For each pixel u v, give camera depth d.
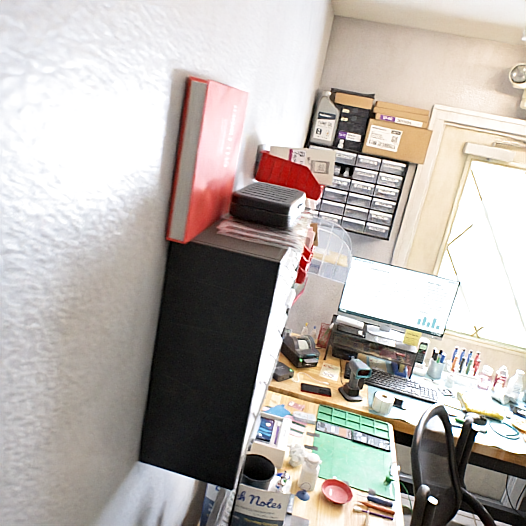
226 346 0.771
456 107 2.495
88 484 0.656
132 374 0.729
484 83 2.445
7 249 0.377
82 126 0.441
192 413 0.812
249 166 1.239
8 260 0.381
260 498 1.229
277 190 0.928
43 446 0.507
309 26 1.719
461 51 2.432
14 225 0.379
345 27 2.509
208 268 0.747
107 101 0.474
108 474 0.726
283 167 1.301
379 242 2.729
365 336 2.476
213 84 0.678
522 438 2.164
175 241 0.721
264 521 1.247
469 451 1.937
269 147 1.475
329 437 1.936
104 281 0.560
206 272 0.749
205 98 0.664
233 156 0.905
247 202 0.817
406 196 2.644
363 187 2.521
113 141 0.504
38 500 0.524
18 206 0.378
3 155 0.349
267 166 1.309
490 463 2.102
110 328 0.608
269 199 0.825
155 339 0.800
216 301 0.757
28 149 0.374
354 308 2.506
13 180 0.365
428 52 2.462
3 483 0.448
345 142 2.515
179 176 0.701
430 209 2.664
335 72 2.568
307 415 2.023
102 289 0.560
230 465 0.821
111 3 0.441
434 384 2.493
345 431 1.989
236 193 0.826
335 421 2.047
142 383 0.786
